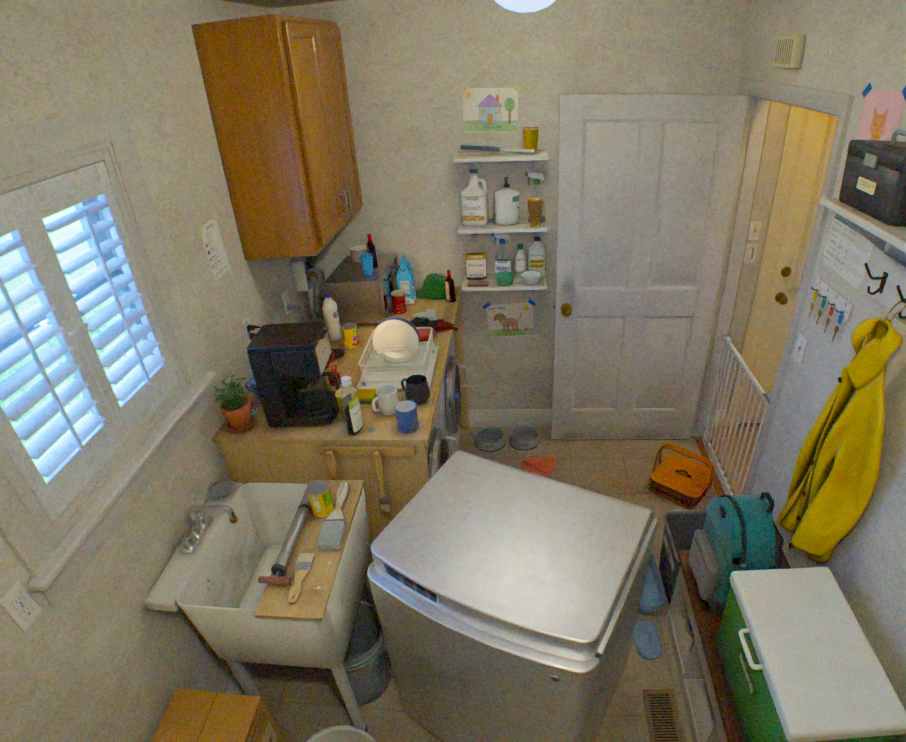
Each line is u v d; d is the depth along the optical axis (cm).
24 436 122.5
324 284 274.6
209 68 192.8
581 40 252.9
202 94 195.5
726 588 189.5
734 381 352.4
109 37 144.6
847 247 174.7
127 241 159.9
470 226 292.9
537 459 348.2
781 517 188.0
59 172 131.2
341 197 258.0
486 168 289.9
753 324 328.1
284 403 208.8
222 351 217.8
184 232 189.2
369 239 280.7
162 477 177.9
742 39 246.8
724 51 250.5
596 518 172.0
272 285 263.7
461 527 171.5
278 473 217.1
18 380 121.7
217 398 203.8
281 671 234.6
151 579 169.9
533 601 147.5
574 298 310.2
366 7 249.5
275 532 222.3
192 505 195.4
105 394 151.8
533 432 371.4
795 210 290.3
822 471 167.5
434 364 246.2
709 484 304.0
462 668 161.4
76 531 135.6
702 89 260.9
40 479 127.7
